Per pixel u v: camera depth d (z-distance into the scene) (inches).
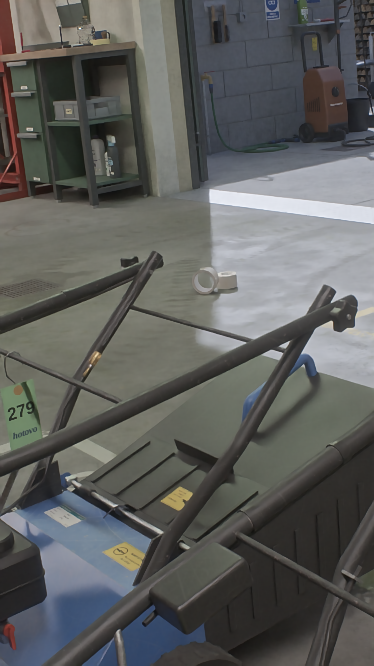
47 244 192.95
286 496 36.68
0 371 119.95
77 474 89.20
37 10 258.79
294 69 319.04
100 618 33.08
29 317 61.11
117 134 242.61
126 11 226.15
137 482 60.71
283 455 58.49
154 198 233.42
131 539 55.41
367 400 60.23
